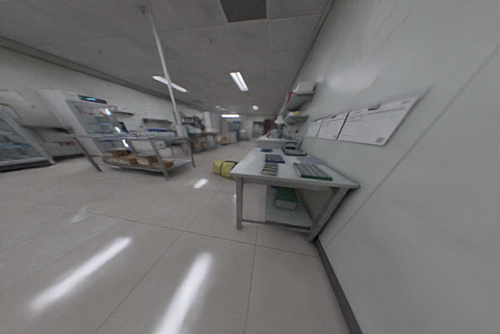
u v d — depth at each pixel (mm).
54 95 2030
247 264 636
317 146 952
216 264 630
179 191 1348
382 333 334
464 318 213
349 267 477
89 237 754
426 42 329
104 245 707
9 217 887
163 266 612
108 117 1737
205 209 1061
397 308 309
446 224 249
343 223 545
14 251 655
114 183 1476
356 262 448
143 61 2284
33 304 467
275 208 921
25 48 1941
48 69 2160
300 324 443
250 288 539
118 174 1756
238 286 545
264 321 447
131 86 3433
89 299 486
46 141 2234
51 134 2283
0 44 1765
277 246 743
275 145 1478
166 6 1237
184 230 833
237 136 8222
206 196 1268
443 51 292
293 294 525
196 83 3281
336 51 861
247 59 2095
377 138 429
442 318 237
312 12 1240
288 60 2077
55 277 551
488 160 212
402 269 310
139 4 1227
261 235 817
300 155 1021
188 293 515
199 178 1726
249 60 2122
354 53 646
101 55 2147
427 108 307
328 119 819
